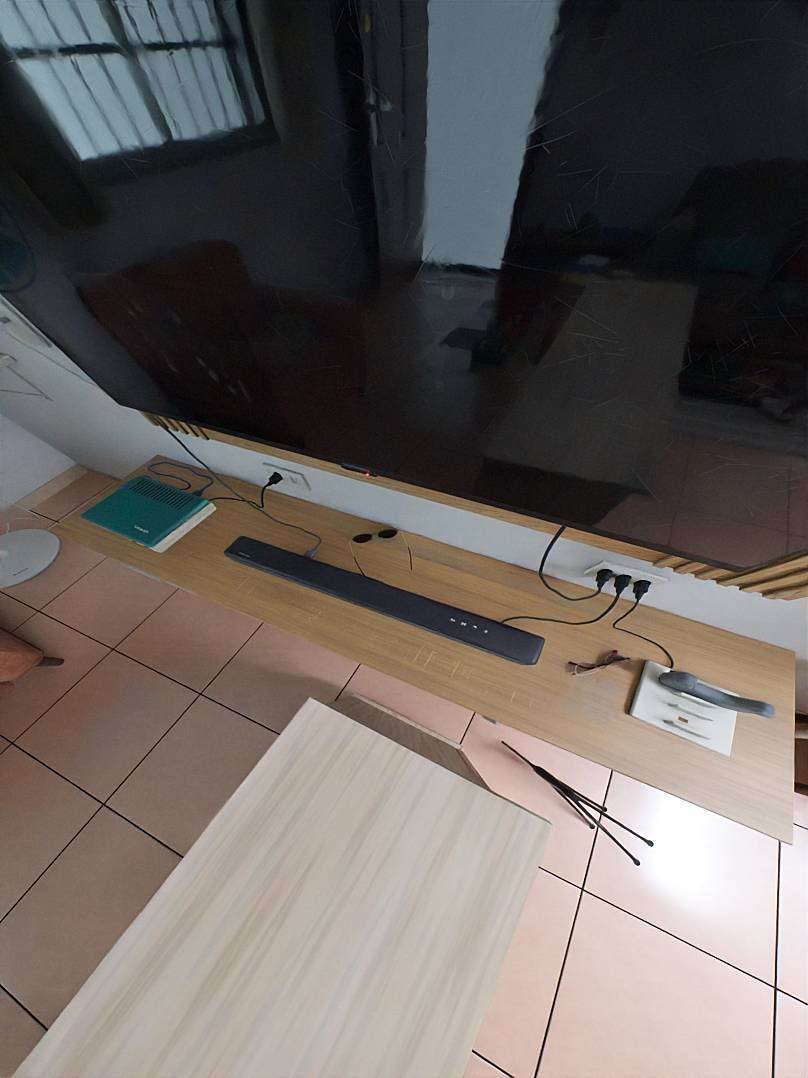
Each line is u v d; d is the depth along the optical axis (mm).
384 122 160
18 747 1085
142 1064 348
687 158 138
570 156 149
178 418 541
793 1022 733
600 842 906
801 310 165
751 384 201
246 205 216
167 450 1036
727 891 847
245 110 175
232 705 1129
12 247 331
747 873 863
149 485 942
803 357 180
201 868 430
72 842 947
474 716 1084
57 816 981
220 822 455
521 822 444
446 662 704
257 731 1083
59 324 424
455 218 183
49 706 1149
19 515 1629
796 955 786
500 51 132
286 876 423
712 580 582
